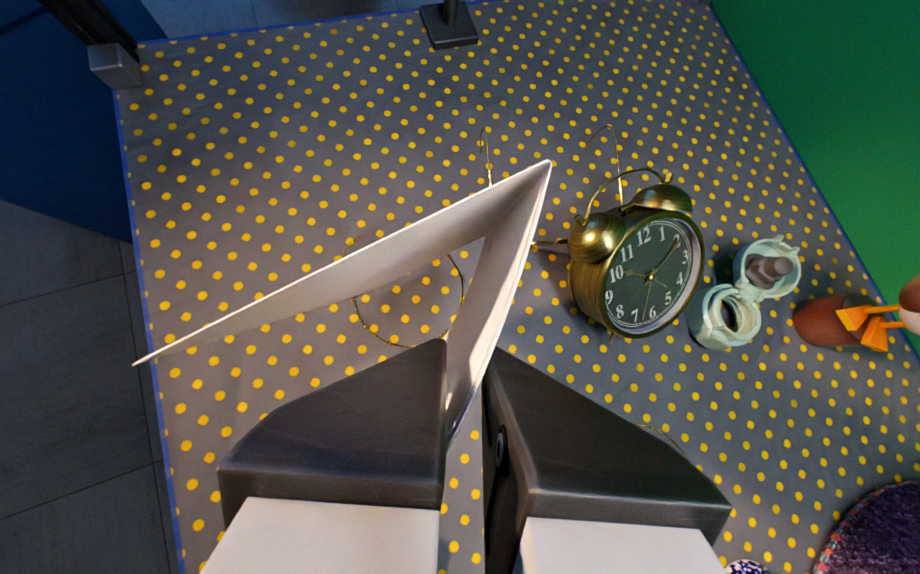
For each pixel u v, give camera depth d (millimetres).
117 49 327
